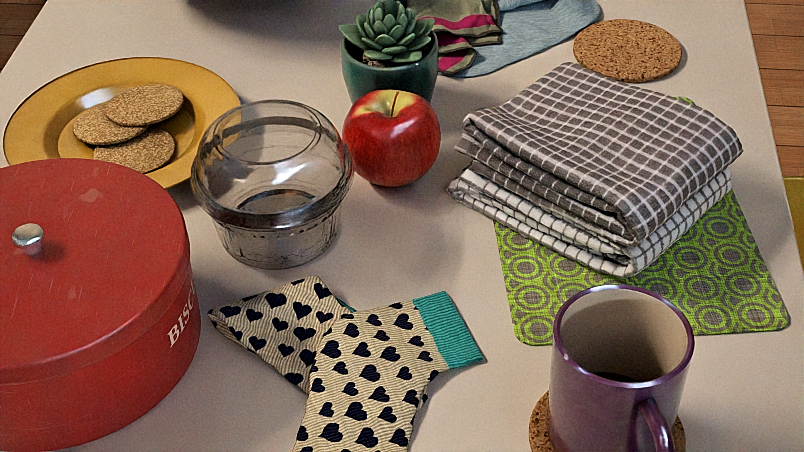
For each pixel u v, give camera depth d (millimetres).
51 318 699
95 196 784
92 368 698
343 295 833
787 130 2174
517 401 756
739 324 802
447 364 774
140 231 757
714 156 845
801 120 2197
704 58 1052
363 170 896
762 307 813
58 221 764
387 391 755
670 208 806
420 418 747
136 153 946
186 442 736
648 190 805
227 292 837
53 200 781
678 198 813
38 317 700
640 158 834
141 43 1088
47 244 747
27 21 2515
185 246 749
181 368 770
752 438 731
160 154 944
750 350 786
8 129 961
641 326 707
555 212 843
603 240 820
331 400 751
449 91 1021
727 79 1027
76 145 964
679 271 842
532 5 1122
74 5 1142
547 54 1062
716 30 1087
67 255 739
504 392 762
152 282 722
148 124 961
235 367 783
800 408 748
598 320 710
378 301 827
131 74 1023
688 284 832
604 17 1108
